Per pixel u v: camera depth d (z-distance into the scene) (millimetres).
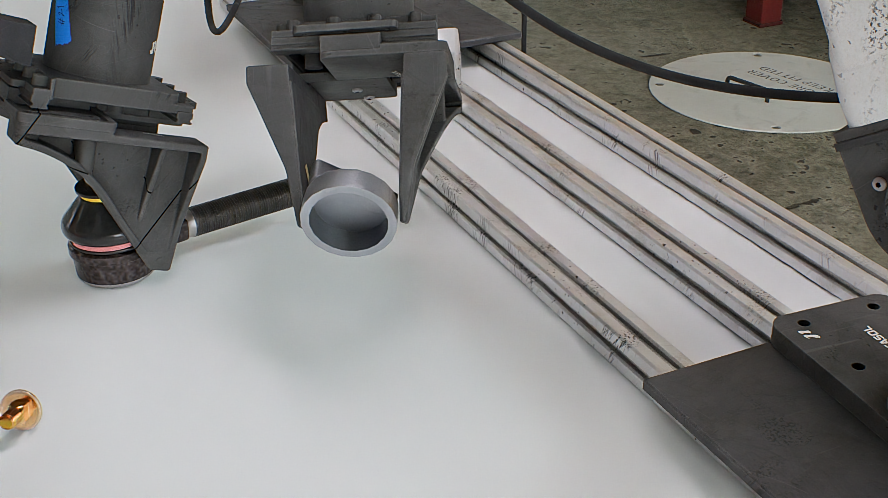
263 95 572
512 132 822
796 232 684
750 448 498
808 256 672
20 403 556
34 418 558
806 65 3468
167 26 1119
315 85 631
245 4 1086
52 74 612
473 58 1015
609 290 670
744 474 486
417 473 529
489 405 574
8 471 534
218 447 548
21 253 720
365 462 537
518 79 951
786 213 705
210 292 675
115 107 635
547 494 515
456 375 597
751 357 559
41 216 765
